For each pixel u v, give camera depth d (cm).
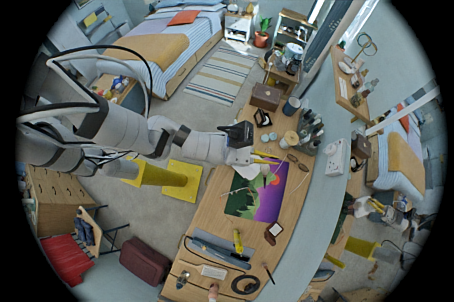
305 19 124.6
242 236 53.4
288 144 57.5
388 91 23.6
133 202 122.9
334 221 34.3
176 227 118.5
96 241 67.4
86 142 15.4
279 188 59.9
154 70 109.1
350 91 35.1
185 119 153.2
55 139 8.4
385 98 25.2
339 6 28.7
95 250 63.9
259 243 52.4
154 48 109.1
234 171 62.1
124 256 85.7
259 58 176.2
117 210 118.1
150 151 23.3
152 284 78.6
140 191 127.2
